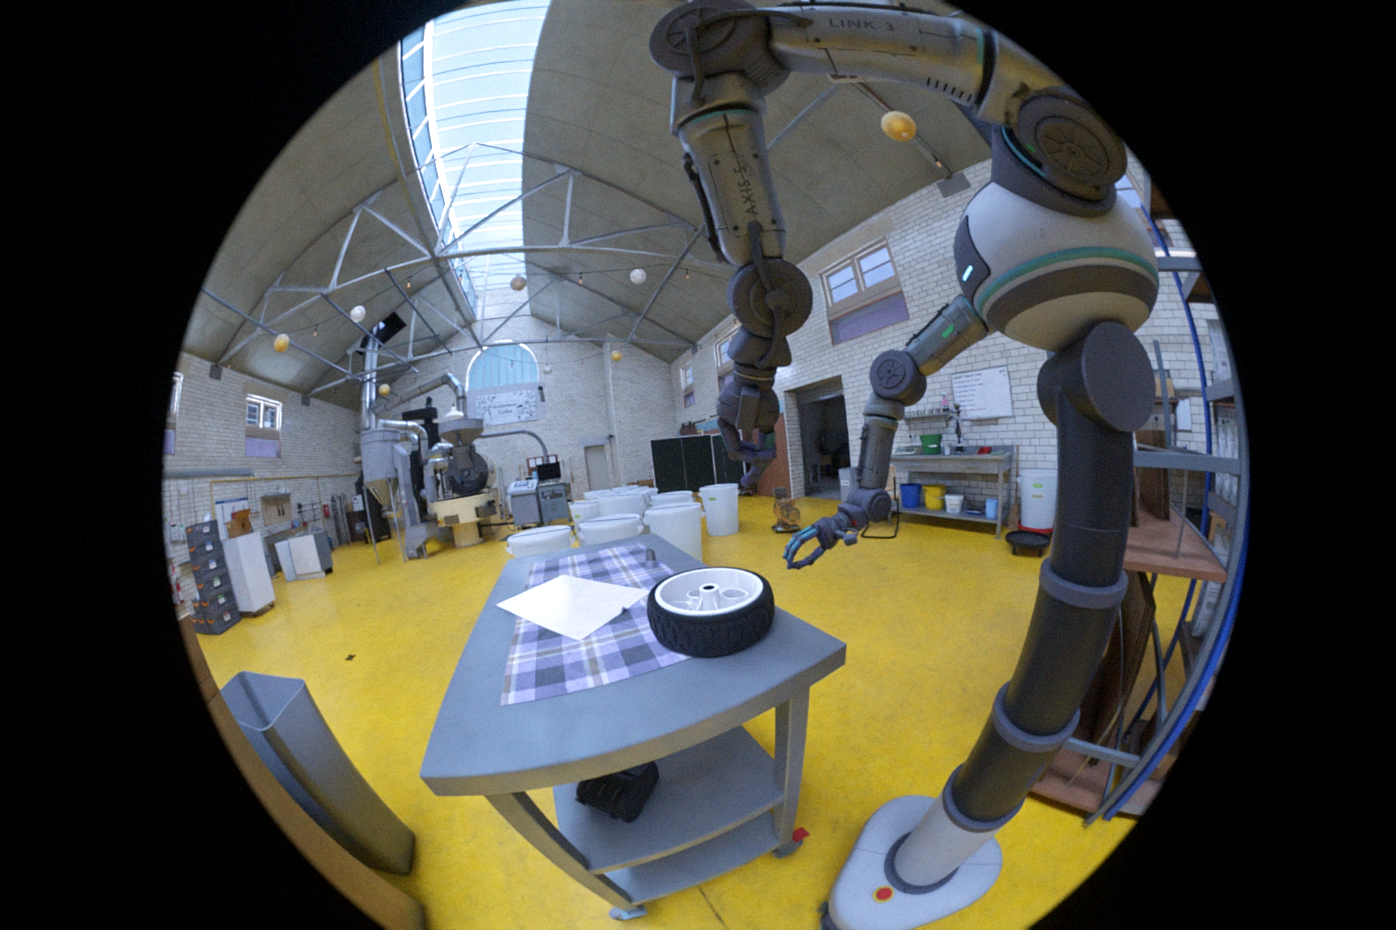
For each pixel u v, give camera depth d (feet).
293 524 11.346
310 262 5.347
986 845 0.625
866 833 1.256
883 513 1.579
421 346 25.774
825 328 16.141
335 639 4.334
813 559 1.632
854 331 15.308
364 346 17.106
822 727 3.323
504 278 29.816
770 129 8.118
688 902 1.161
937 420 11.456
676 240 17.643
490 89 5.344
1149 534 0.825
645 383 36.685
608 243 19.187
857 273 13.349
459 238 10.119
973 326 1.040
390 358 22.347
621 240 18.646
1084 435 0.465
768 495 23.910
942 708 2.947
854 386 15.307
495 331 22.530
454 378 17.589
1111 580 0.391
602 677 1.173
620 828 1.148
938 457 9.838
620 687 1.111
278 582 6.771
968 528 9.720
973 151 4.618
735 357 0.753
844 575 8.137
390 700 3.165
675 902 1.158
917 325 11.183
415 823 1.182
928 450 10.498
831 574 8.360
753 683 1.083
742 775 1.562
